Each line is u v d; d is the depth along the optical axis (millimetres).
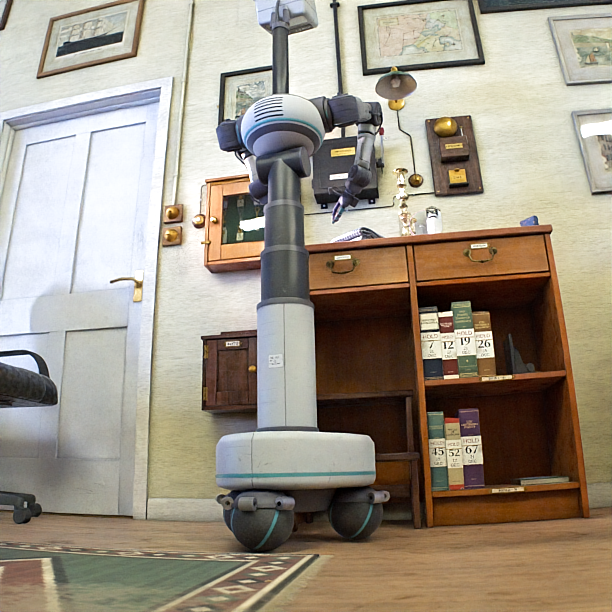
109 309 2495
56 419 2385
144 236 2574
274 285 1461
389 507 1946
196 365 2256
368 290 1833
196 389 2226
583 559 847
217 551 1179
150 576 827
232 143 1725
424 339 1783
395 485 1904
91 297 2532
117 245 2605
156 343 2317
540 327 1925
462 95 2405
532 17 2469
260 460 1179
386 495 1414
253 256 2248
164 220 2467
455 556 997
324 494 1289
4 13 3174
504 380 1671
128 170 2725
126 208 2658
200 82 2694
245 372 2082
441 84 2441
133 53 2820
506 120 2330
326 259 1888
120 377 2402
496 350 2028
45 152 2874
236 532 1148
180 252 2423
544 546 1033
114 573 844
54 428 2374
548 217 2170
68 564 916
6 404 1983
